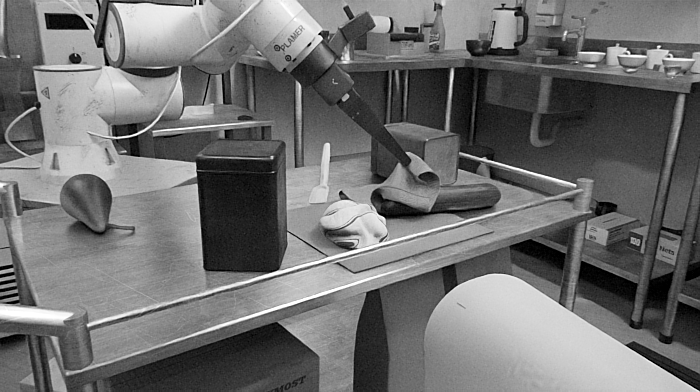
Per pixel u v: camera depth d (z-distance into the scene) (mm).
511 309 410
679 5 2343
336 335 1089
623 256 2223
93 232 720
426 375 473
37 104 1056
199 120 2085
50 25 1807
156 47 709
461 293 438
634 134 2586
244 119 2107
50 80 1032
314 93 2799
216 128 2008
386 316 776
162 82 1128
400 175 778
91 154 1087
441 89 3236
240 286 523
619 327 2100
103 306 544
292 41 697
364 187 875
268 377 722
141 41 695
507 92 2497
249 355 766
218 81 2521
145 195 865
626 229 2383
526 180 3153
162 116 1178
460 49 3197
